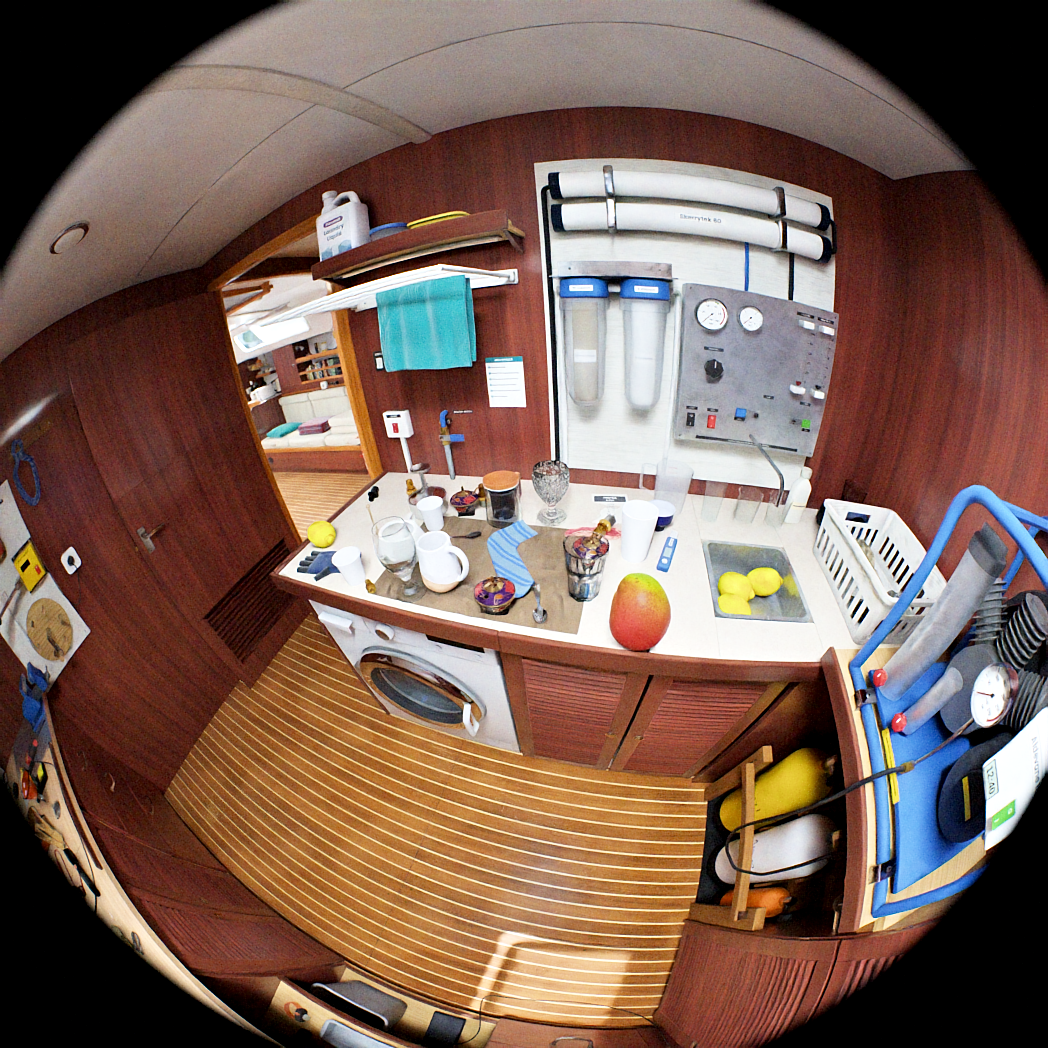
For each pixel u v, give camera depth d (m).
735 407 0.751
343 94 0.249
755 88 0.181
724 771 0.893
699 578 0.709
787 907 0.302
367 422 1.154
